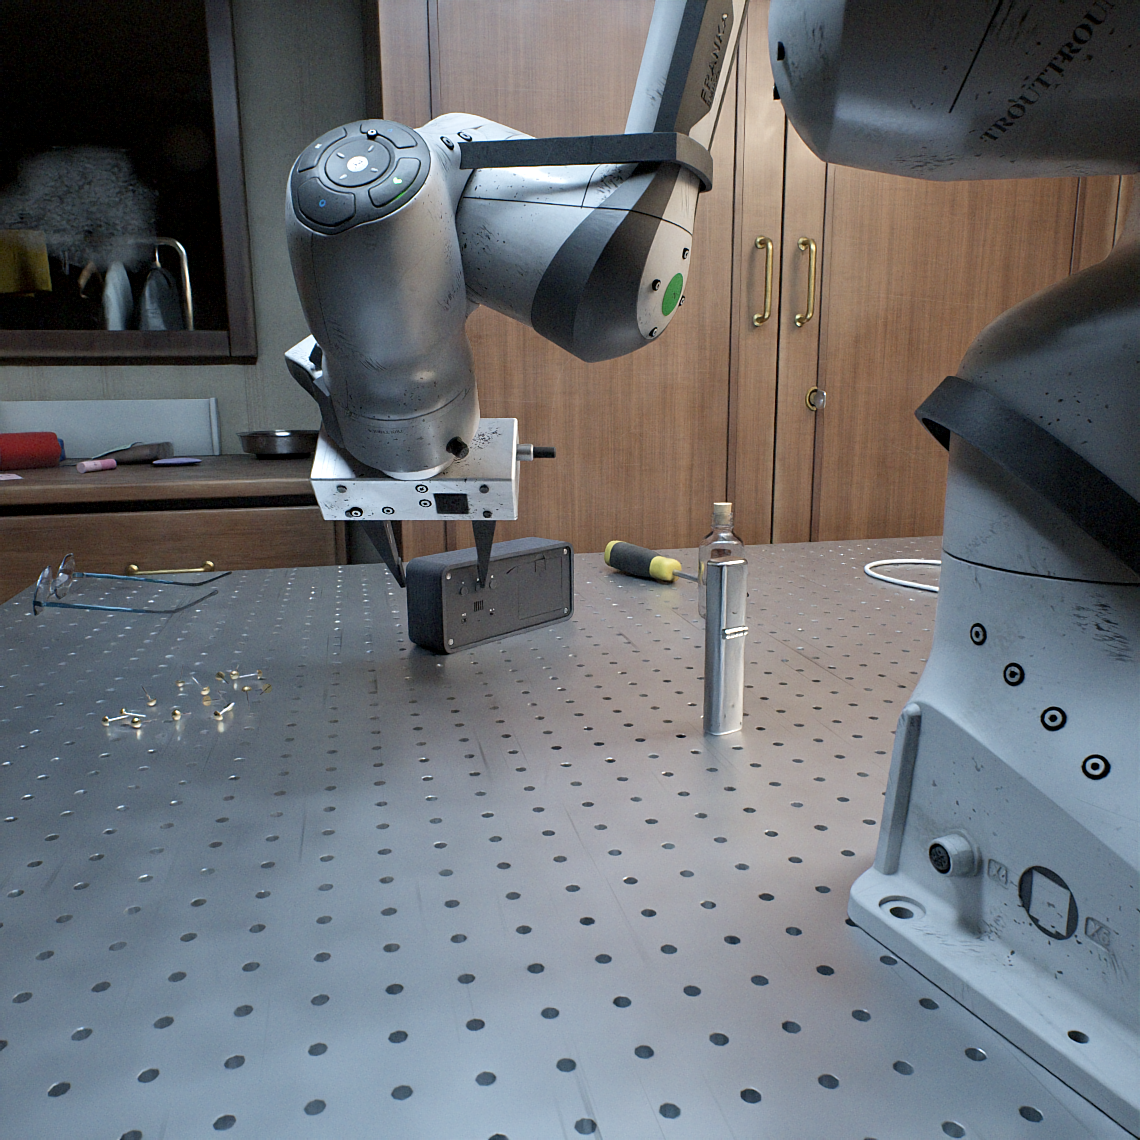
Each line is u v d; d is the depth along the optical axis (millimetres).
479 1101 281
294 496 1321
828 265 1243
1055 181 1295
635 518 1257
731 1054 300
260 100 1631
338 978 340
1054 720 318
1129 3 282
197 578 1025
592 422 1218
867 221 1247
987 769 335
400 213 443
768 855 424
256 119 1635
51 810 474
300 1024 316
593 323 500
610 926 370
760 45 1172
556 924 372
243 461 1555
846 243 1246
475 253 515
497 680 672
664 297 508
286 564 1316
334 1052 302
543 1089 286
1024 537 330
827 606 879
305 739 565
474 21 1095
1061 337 314
